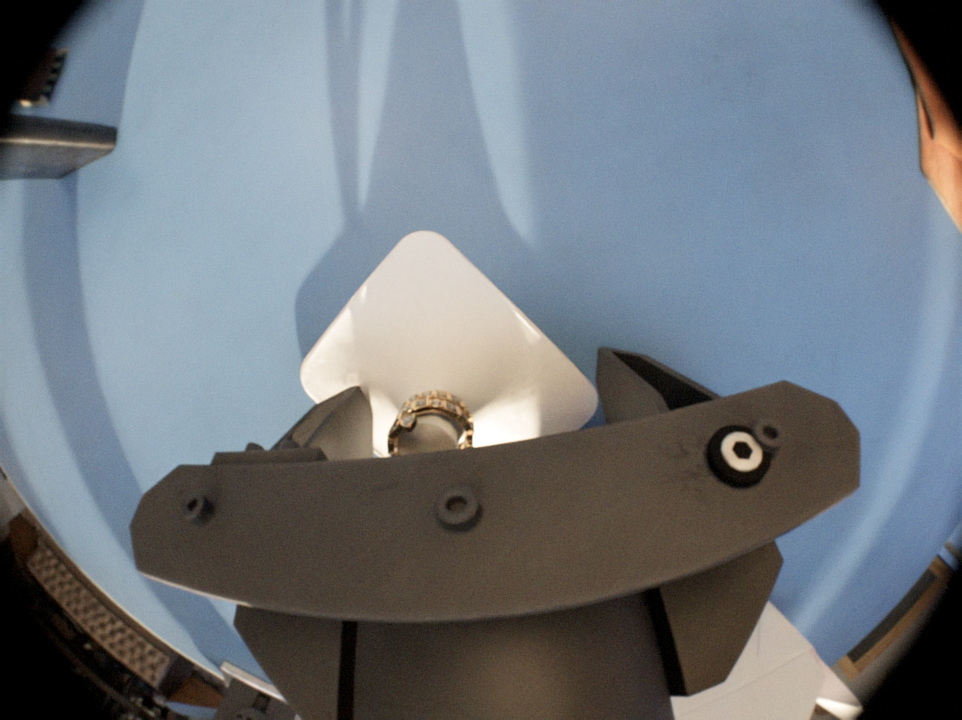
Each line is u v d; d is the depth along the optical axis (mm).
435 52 92
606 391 107
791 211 101
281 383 127
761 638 134
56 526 210
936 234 91
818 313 112
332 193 107
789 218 102
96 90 84
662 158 100
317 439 79
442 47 92
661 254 109
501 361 114
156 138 97
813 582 172
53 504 191
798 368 119
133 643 1067
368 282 111
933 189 83
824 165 93
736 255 108
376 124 100
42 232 106
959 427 132
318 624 51
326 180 105
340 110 98
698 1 78
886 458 136
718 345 118
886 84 70
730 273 110
